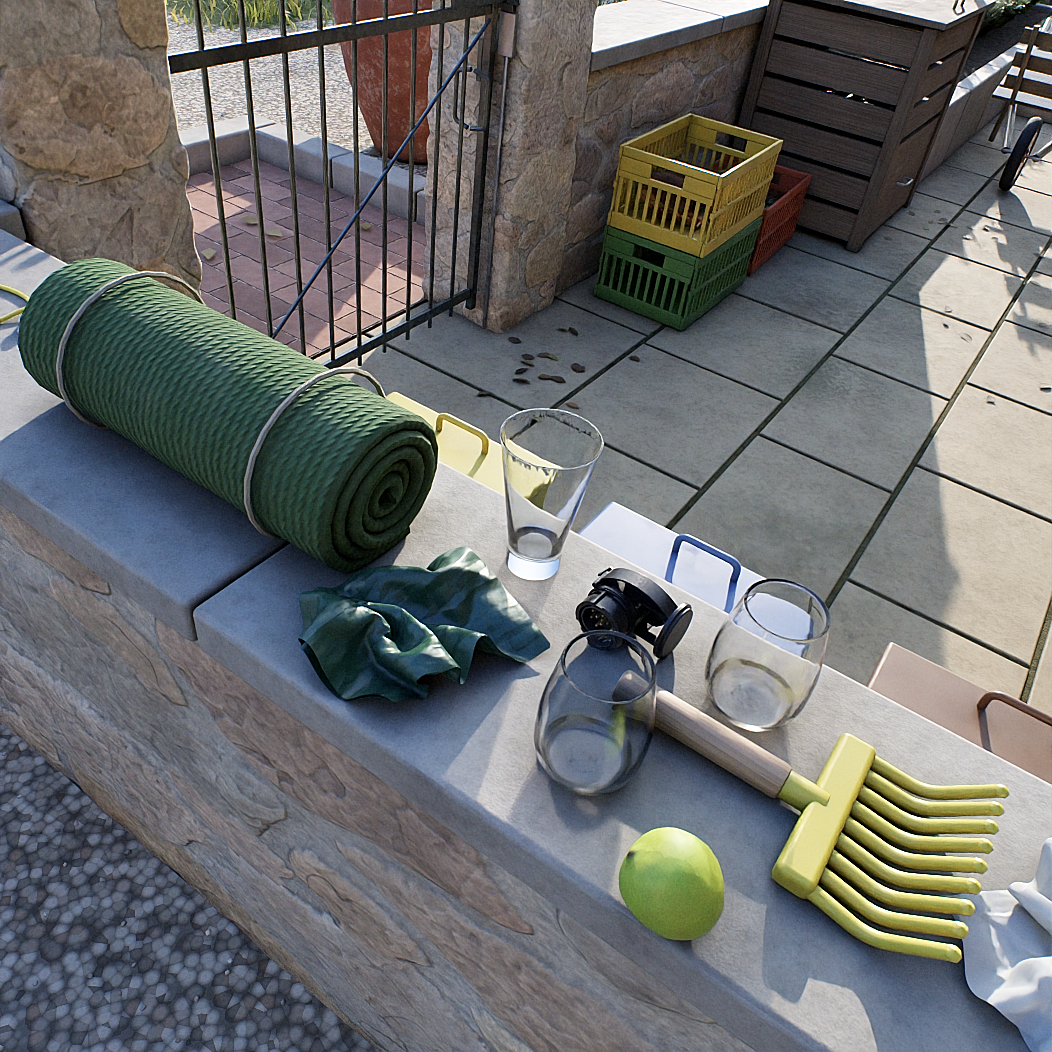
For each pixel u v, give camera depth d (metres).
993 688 1.827
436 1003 0.963
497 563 0.860
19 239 1.259
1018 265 3.615
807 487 2.290
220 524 0.859
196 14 1.538
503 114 2.329
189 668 0.894
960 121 4.446
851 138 3.343
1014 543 2.206
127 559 0.812
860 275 3.367
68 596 0.991
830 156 3.404
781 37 3.422
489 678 0.752
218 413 0.791
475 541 0.880
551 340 2.728
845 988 0.587
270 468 0.763
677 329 2.864
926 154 3.840
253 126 1.738
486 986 0.853
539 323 2.802
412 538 0.874
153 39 1.392
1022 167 4.338
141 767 1.156
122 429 0.873
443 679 0.746
